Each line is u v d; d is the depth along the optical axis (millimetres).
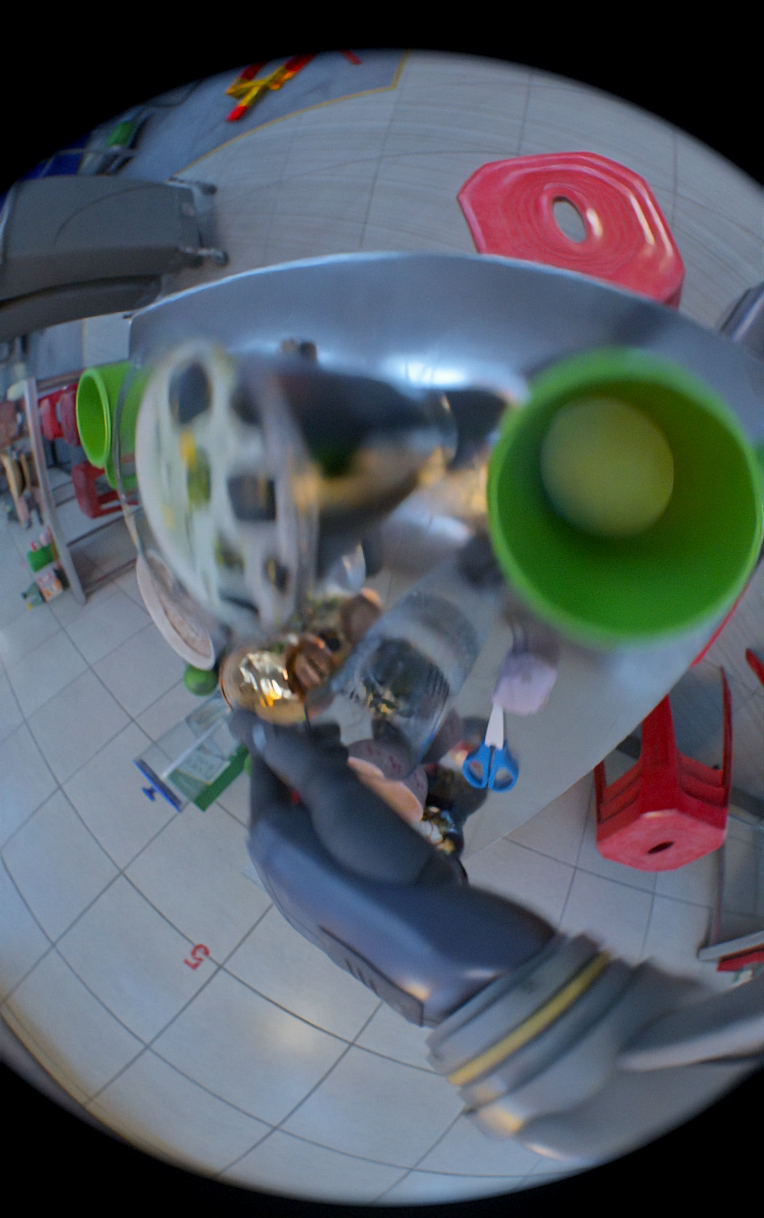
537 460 152
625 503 147
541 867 687
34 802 530
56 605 1048
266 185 479
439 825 356
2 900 297
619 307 94
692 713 865
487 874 673
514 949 56
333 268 140
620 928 539
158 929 445
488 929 62
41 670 821
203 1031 296
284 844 93
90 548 1371
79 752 684
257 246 669
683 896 574
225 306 181
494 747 297
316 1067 286
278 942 500
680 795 478
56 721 720
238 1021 338
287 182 464
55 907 371
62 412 1015
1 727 625
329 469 73
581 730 240
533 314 118
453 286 125
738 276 204
